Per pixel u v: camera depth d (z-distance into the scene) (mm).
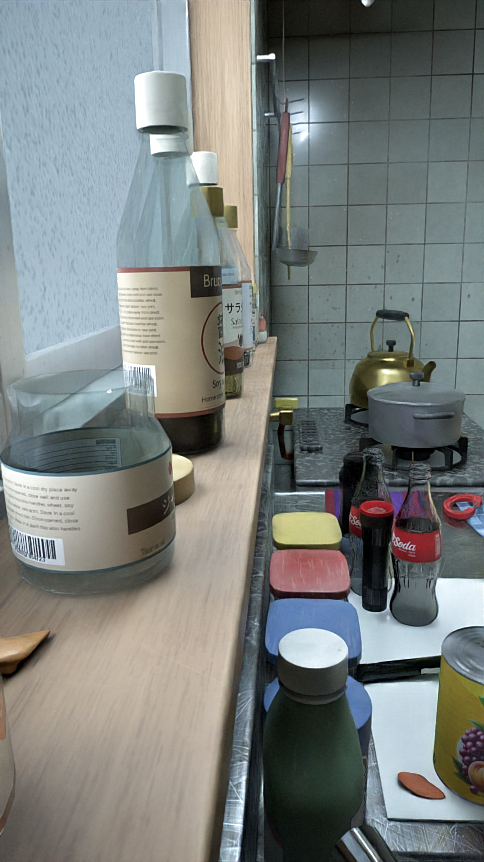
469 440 1346
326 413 1620
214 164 640
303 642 307
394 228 1618
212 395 414
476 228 1603
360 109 1551
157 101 373
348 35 1510
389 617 688
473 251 1618
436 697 558
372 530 671
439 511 984
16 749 164
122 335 411
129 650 207
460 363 1694
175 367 396
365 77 1531
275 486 1631
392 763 485
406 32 1499
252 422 504
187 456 418
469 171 1569
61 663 201
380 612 699
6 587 250
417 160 1572
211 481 368
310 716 293
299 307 1688
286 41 1524
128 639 213
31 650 201
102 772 156
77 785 152
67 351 536
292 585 596
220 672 194
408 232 1618
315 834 280
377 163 1581
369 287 1661
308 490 1133
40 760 160
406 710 543
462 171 1570
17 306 350
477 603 711
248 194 1010
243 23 946
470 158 1561
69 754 162
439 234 1613
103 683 190
